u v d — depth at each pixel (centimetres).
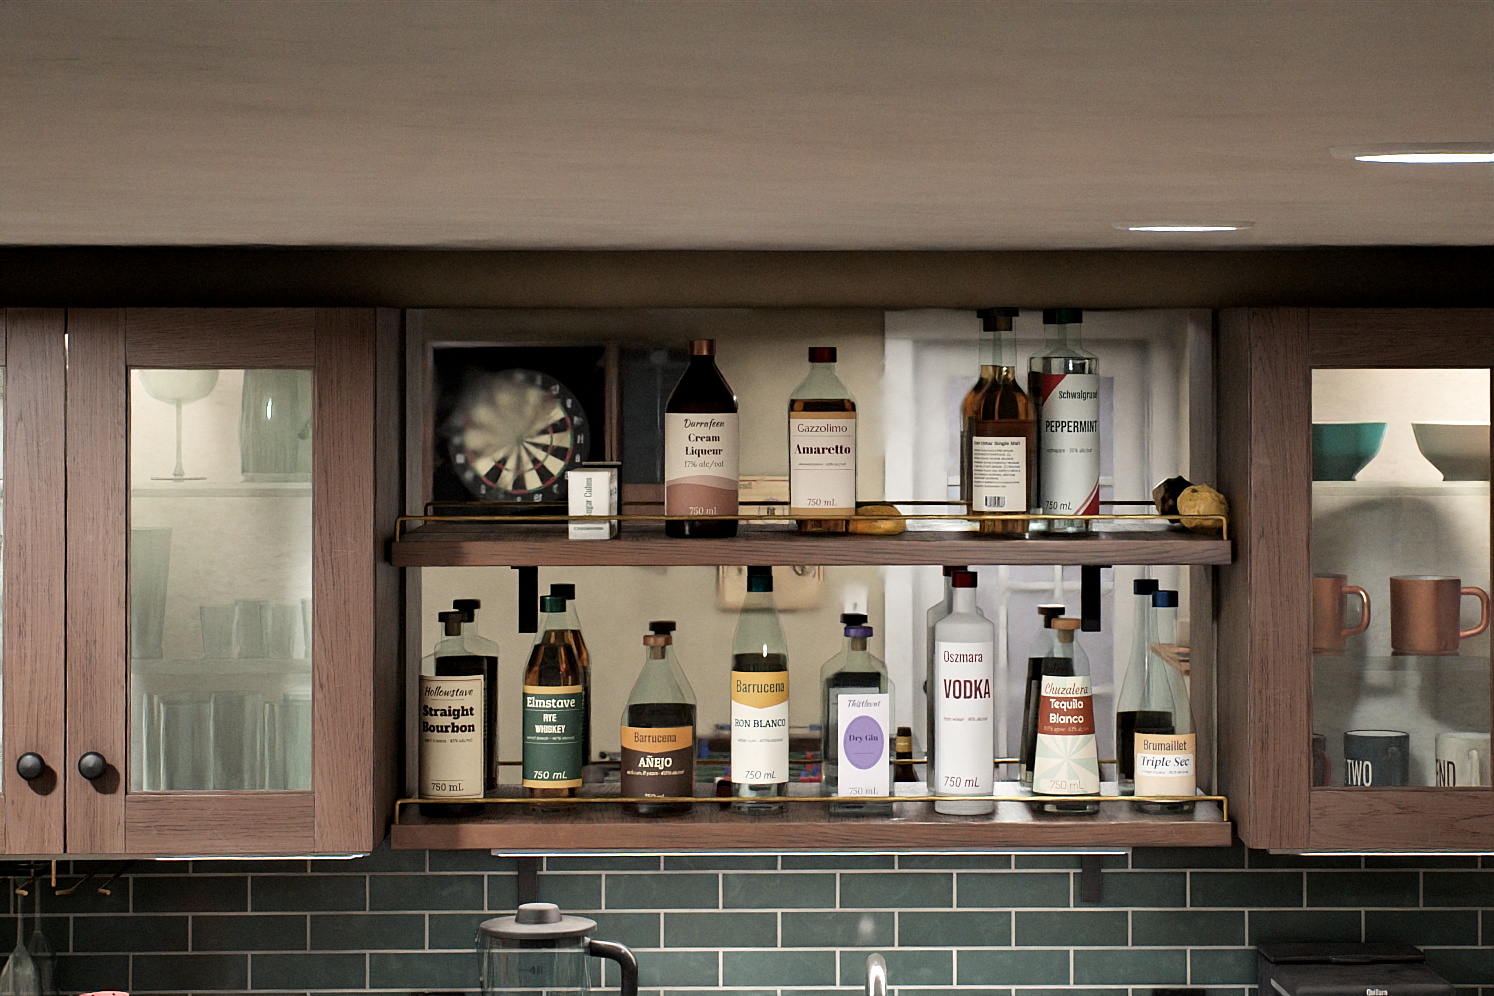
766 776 467.2
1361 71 164.1
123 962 479.7
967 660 467.6
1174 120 200.1
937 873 482.2
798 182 277.2
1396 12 134.9
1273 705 451.0
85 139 218.8
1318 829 451.2
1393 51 152.9
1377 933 483.5
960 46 150.1
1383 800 451.3
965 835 461.6
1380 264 484.7
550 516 461.0
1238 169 256.6
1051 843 461.9
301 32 143.5
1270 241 438.2
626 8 133.1
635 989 460.5
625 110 191.4
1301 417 451.1
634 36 145.3
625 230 395.1
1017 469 464.7
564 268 482.2
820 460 468.5
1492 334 451.7
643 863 481.3
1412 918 483.6
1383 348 451.4
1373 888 483.5
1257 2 130.8
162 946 479.8
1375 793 451.3
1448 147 221.9
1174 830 462.3
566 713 466.4
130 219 359.8
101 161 245.2
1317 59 157.1
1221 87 174.3
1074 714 467.7
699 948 481.4
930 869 482.2
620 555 460.7
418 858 480.6
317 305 481.5
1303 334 451.1
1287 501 451.1
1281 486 451.1
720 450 466.6
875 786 466.5
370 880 480.5
